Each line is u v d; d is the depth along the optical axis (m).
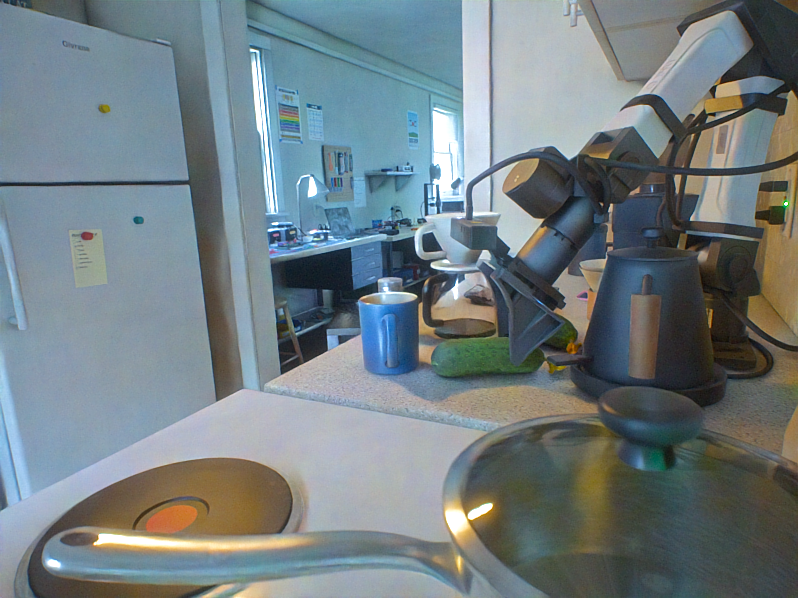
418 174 6.168
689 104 0.616
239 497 0.418
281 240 3.696
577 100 1.451
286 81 3.966
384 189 5.444
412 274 5.304
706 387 0.541
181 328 1.897
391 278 0.837
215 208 2.136
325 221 4.527
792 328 0.789
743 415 0.525
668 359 0.544
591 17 0.824
